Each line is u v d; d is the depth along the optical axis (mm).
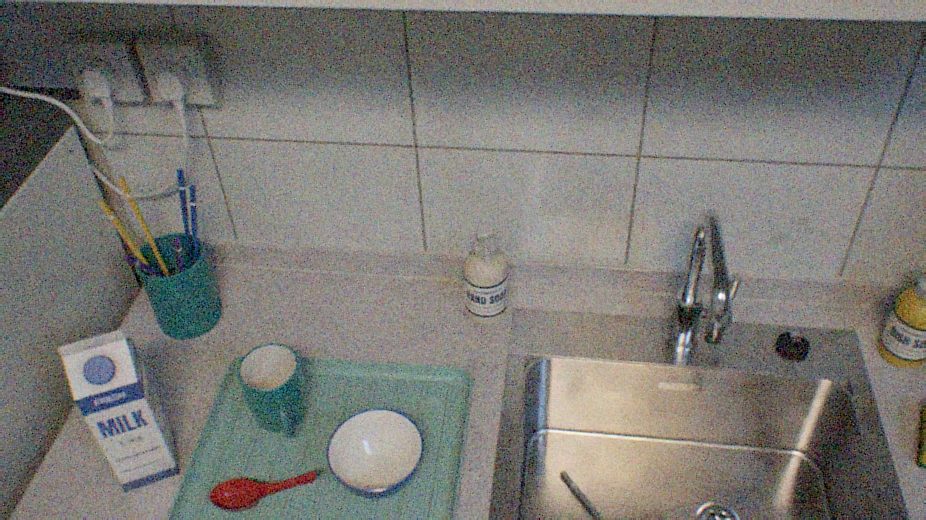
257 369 1098
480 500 1015
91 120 1200
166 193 1274
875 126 1036
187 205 1284
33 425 1125
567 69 1042
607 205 1174
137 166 1246
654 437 1259
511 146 1130
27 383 1107
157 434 1002
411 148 1155
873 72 990
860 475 1054
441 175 1179
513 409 1111
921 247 1148
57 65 1153
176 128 1188
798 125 1050
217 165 1223
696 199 1146
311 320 1249
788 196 1122
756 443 1237
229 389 1151
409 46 1051
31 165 1089
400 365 1151
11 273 1062
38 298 1120
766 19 965
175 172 1243
